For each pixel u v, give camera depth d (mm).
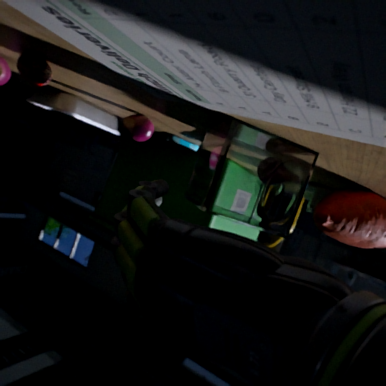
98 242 6166
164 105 305
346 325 114
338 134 193
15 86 6493
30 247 7411
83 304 6343
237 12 100
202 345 158
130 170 695
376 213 356
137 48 166
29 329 5299
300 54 112
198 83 190
